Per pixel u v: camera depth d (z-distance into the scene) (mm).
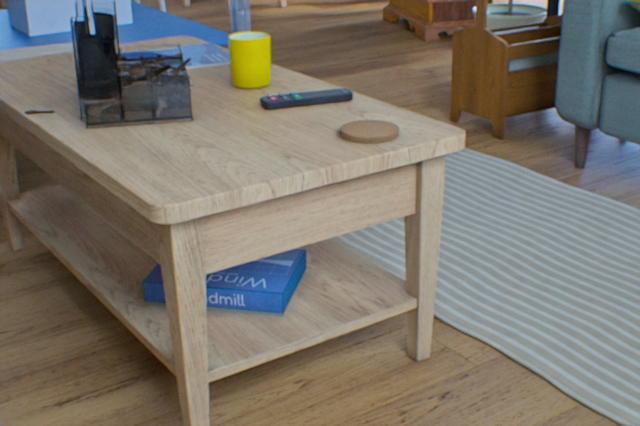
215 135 1498
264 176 1312
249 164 1362
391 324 1784
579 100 2445
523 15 3515
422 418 1493
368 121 1515
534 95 2876
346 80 3578
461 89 2957
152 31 3341
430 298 1610
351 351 1693
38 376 1630
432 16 4214
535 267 1993
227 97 1718
